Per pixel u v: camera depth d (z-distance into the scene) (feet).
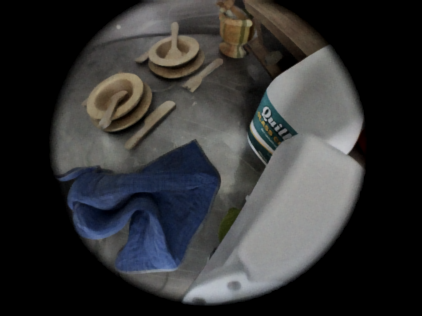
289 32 0.458
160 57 0.968
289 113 0.402
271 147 0.562
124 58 1.116
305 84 0.333
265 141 0.580
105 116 0.657
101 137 0.792
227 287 0.166
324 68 0.269
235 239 0.277
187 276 0.512
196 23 1.172
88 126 0.829
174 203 0.623
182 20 1.148
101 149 0.759
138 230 0.538
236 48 1.016
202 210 0.613
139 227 0.543
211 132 0.787
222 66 1.018
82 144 0.776
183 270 0.523
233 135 0.776
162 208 0.609
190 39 0.984
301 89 0.348
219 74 0.981
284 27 0.471
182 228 0.581
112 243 0.562
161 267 0.509
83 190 0.444
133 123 0.788
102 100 0.821
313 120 0.349
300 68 0.337
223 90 0.915
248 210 0.308
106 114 0.669
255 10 0.561
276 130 0.485
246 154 0.729
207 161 0.702
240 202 0.633
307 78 0.322
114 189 0.454
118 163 0.723
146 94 0.864
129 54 1.137
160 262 0.505
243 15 0.832
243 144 0.752
